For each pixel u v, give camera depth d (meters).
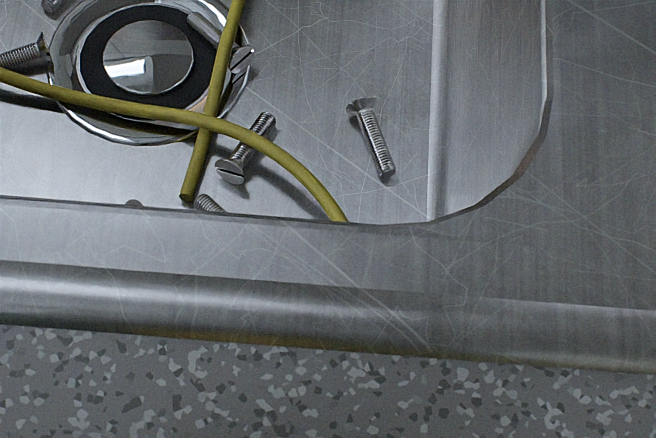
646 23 0.421
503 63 0.479
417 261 0.377
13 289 0.366
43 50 0.603
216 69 0.598
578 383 0.364
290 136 0.600
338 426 0.355
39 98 0.604
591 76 0.411
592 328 0.368
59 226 0.378
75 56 0.615
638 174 0.394
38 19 0.625
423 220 0.582
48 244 0.375
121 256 0.374
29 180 0.583
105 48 0.615
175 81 0.608
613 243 0.383
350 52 0.623
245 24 0.628
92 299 0.366
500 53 0.487
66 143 0.593
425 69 0.620
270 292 0.370
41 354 0.362
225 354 0.364
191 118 0.587
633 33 0.419
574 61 0.413
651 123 0.403
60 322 0.364
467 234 0.382
